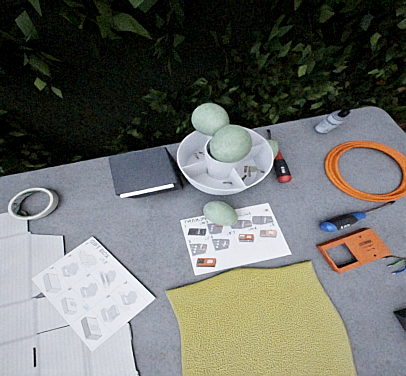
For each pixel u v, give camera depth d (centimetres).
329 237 31.0
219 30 33.9
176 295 27.3
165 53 36.1
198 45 36.0
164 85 44.6
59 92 33.2
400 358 25.1
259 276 28.3
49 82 32.9
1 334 25.8
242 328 26.0
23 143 53.8
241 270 28.6
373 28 38.2
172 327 26.4
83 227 31.5
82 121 51.2
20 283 28.2
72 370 24.4
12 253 29.7
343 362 24.6
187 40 34.4
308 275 28.3
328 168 35.0
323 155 36.8
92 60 34.2
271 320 26.4
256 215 32.3
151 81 42.4
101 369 24.4
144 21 29.6
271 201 33.3
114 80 39.8
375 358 25.1
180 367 24.8
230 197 33.5
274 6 31.2
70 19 24.5
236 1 29.7
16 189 34.1
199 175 31.6
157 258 29.7
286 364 24.6
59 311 26.8
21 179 34.8
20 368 24.5
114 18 23.9
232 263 29.4
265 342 25.5
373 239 29.5
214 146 18.4
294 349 25.2
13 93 37.4
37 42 29.1
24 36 25.5
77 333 25.8
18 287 28.0
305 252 30.1
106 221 31.9
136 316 26.9
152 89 43.2
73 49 31.4
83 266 29.0
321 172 35.4
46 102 41.6
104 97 44.1
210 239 30.8
